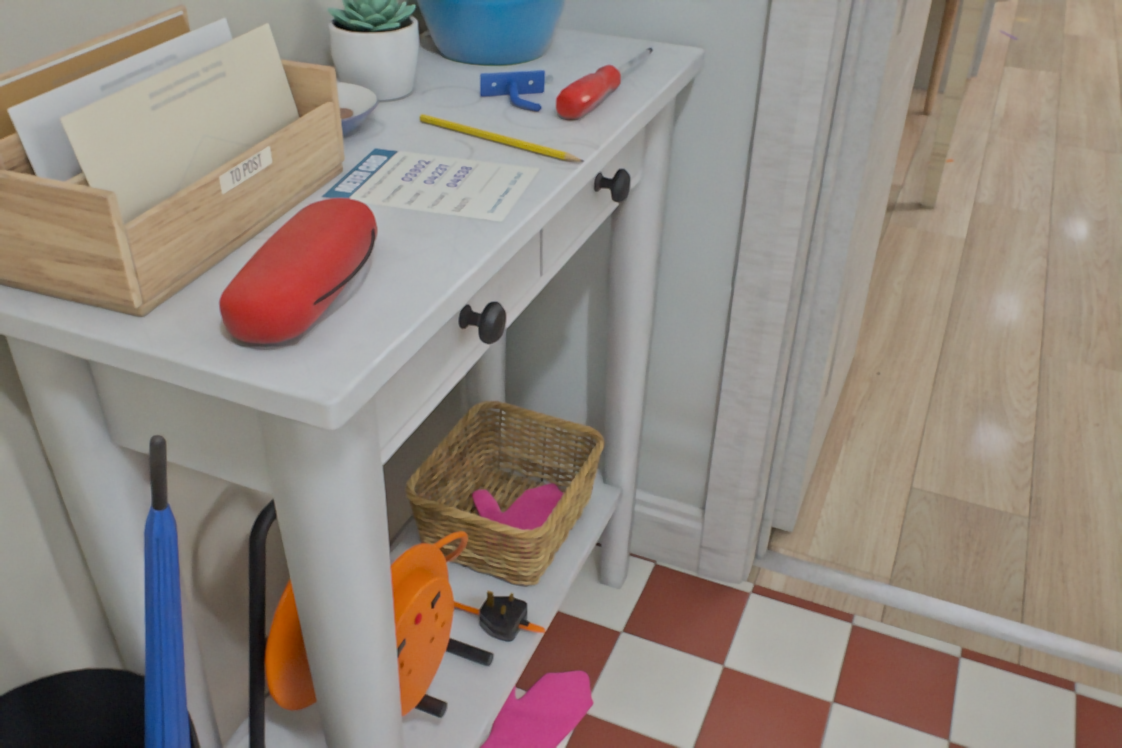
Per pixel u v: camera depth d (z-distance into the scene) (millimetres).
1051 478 1786
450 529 1260
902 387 2008
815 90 1130
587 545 1342
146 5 809
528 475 1439
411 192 806
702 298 1340
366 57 941
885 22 1197
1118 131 3182
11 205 625
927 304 2277
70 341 639
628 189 1009
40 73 679
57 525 853
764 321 1303
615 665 1432
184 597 884
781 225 1226
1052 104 3376
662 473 1524
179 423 706
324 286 626
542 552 1239
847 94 1188
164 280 656
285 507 681
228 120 742
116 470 765
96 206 601
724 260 1298
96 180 635
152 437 562
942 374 2048
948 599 1546
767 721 1360
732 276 1305
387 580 755
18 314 648
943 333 2177
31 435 805
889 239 2539
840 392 1959
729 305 1329
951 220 2635
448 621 1077
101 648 941
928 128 3175
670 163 1258
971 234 2570
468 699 1138
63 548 866
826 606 1530
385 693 806
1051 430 1901
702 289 1333
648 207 1182
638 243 1213
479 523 1218
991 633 1490
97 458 743
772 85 1141
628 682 1408
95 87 678
